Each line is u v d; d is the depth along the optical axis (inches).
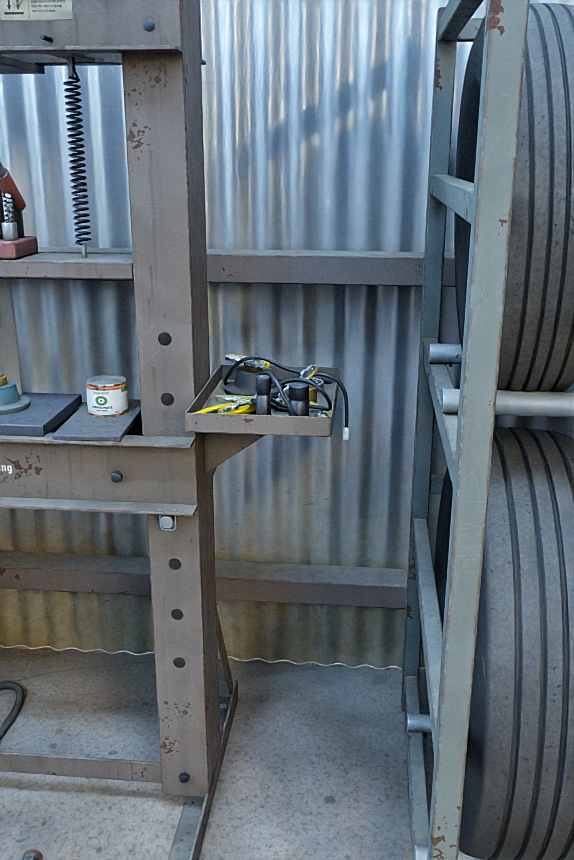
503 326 45.06
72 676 89.34
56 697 85.91
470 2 47.93
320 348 80.83
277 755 77.78
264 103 73.89
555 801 48.72
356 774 75.45
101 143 76.27
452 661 43.75
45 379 84.66
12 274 58.06
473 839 52.08
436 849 47.69
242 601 89.80
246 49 73.10
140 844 67.76
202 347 61.19
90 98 75.62
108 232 78.72
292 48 72.56
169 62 52.23
